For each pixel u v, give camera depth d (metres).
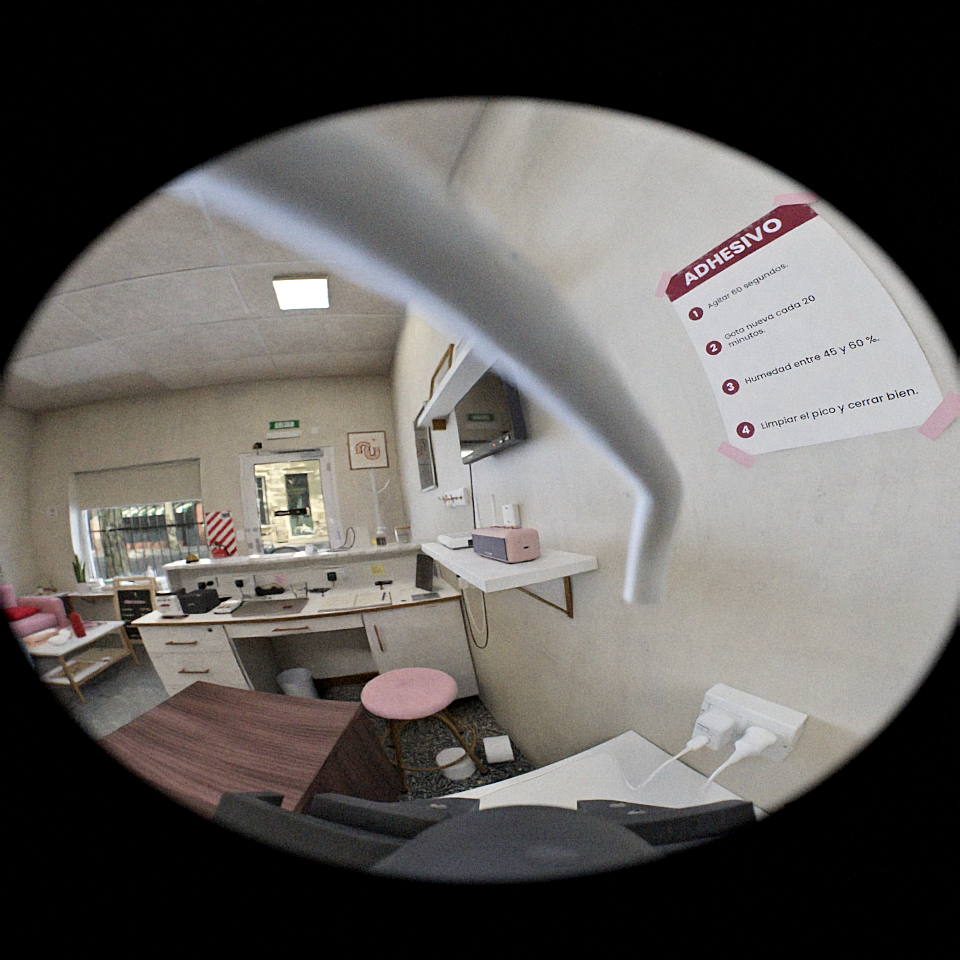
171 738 0.384
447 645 1.297
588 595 0.512
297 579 1.529
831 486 0.175
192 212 0.622
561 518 0.570
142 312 1.126
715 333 0.242
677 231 0.223
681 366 0.295
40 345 0.891
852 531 0.159
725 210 0.163
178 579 1.262
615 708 0.434
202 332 1.576
